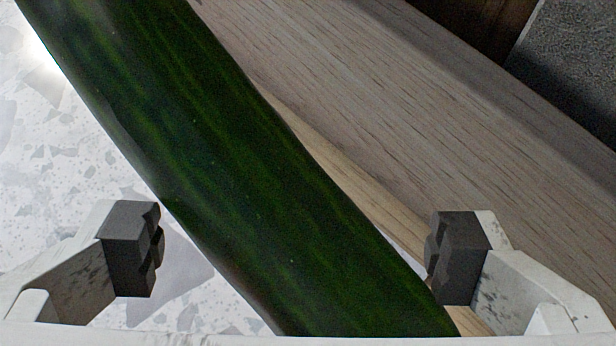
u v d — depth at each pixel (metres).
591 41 0.202
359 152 0.280
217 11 0.290
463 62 0.183
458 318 0.256
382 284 0.104
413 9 0.194
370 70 0.216
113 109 0.104
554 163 0.169
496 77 0.180
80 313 0.098
